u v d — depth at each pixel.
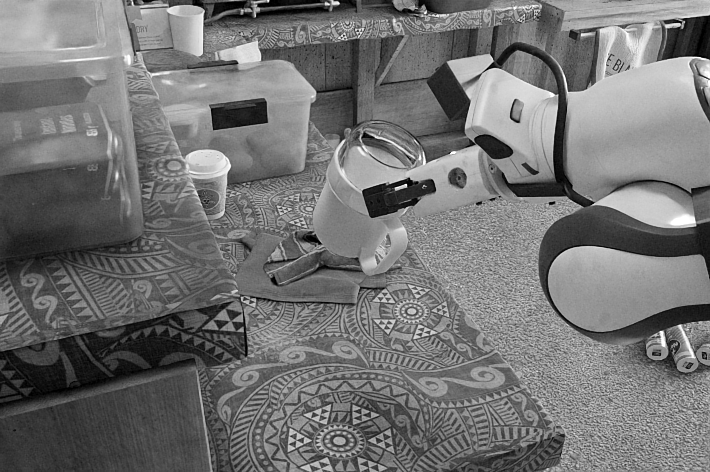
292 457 0.921
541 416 0.993
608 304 0.467
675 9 3.010
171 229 0.724
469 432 0.965
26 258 0.674
